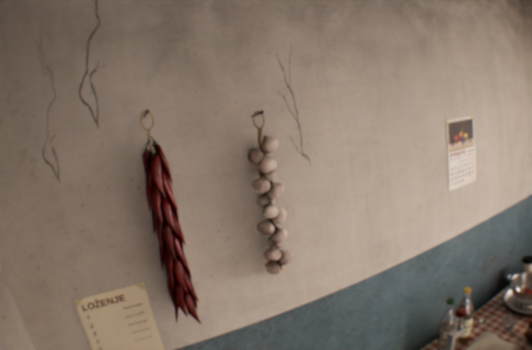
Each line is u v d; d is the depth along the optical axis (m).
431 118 1.435
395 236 1.436
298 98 1.170
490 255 1.795
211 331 1.161
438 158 1.484
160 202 0.971
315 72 1.182
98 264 0.984
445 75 1.445
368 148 1.314
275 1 1.088
